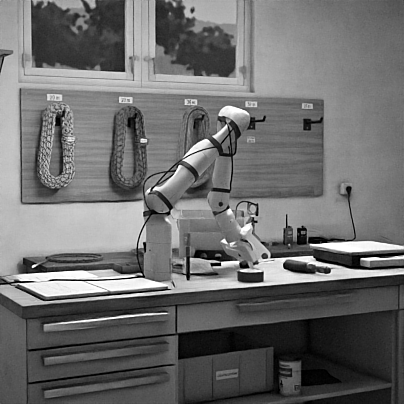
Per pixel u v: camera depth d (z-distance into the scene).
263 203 5.695
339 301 3.037
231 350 3.352
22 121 4.877
